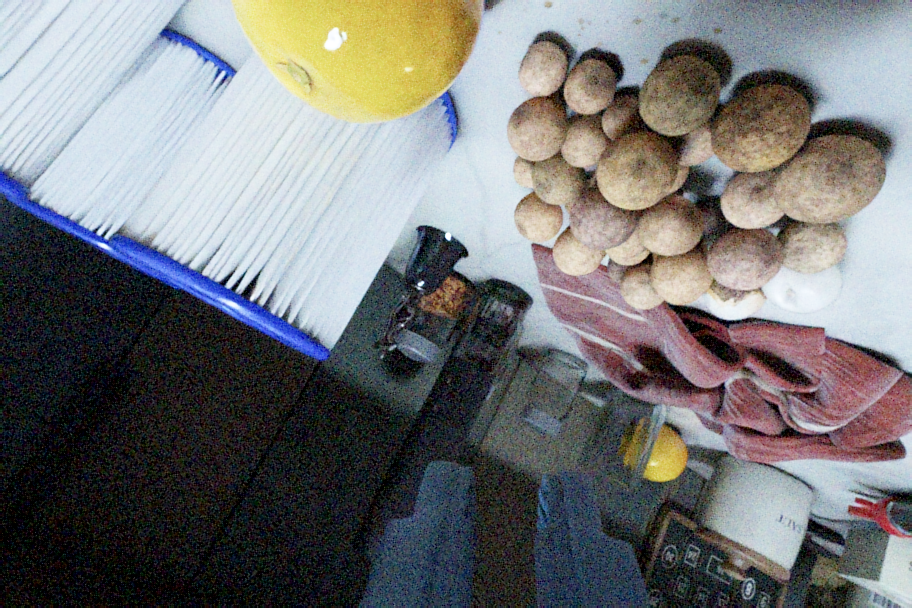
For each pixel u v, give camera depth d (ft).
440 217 1.214
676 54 0.529
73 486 1.414
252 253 0.610
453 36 0.456
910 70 0.444
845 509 1.873
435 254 1.284
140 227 0.618
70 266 1.407
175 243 0.594
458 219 1.175
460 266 1.469
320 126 0.652
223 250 0.600
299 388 1.695
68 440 1.317
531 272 1.255
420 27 0.430
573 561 0.274
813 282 0.666
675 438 1.917
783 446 0.999
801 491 1.762
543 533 0.299
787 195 0.524
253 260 0.623
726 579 2.681
